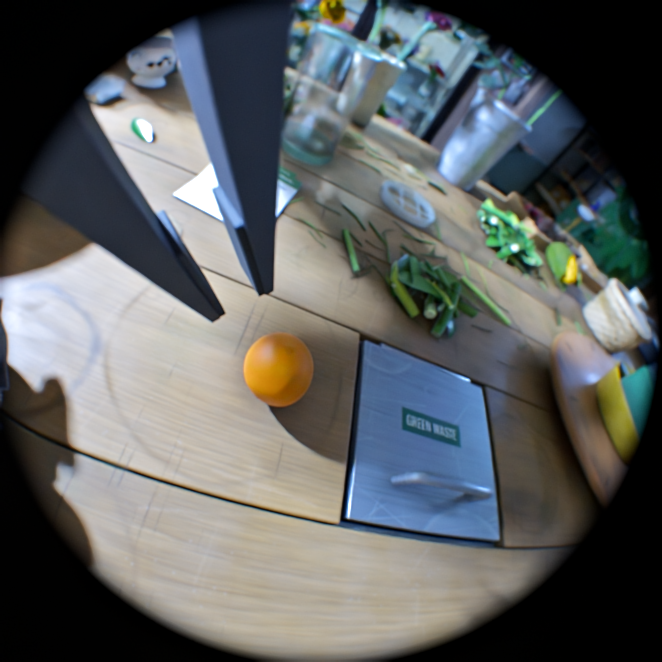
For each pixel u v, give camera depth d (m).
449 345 0.344
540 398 0.369
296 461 0.204
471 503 0.243
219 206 0.061
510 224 0.586
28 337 0.169
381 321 0.317
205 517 0.163
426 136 1.998
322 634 0.150
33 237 0.203
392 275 0.343
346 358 0.271
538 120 3.504
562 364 0.372
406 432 0.255
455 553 0.211
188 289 0.063
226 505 0.172
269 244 0.066
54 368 0.168
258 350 0.188
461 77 1.663
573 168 3.861
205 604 0.138
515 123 0.547
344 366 0.265
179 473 0.170
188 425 0.187
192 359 0.212
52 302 0.187
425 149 0.770
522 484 0.277
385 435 0.245
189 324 0.225
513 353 0.397
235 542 0.162
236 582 0.151
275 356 0.183
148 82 0.387
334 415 0.235
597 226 2.856
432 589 0.189
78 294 0.199
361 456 0.226
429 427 0.268
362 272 0.350
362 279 0.343
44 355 0.169
